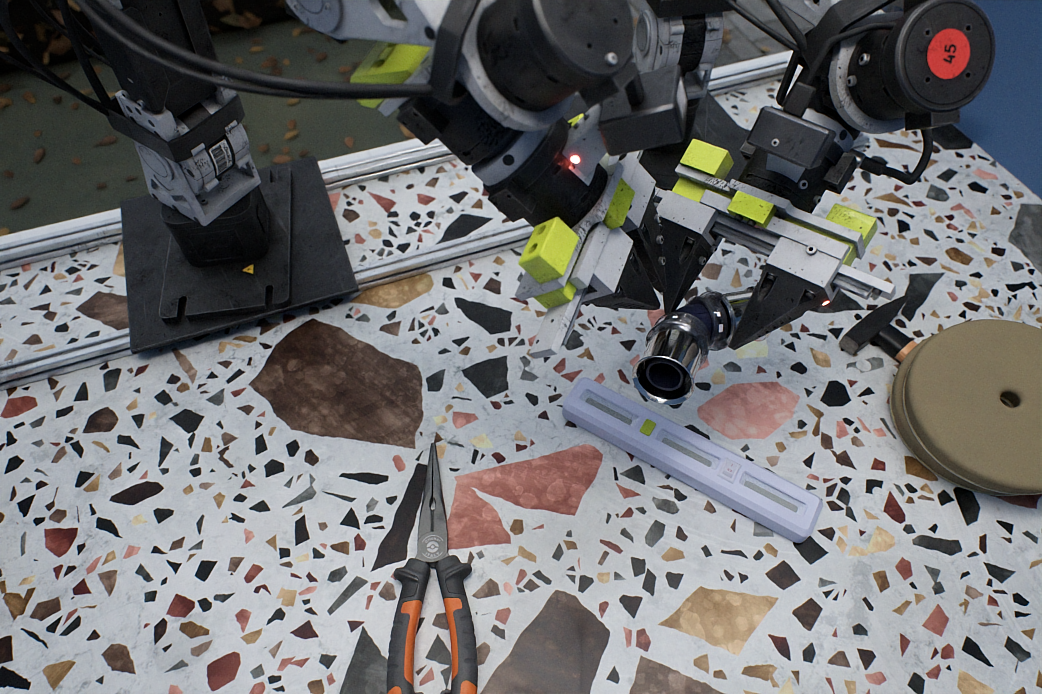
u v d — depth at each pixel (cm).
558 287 39.4
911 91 38.0
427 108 36.4
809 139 39.3
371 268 74.1
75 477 61.9
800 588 56.6
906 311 73.4
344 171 82.7
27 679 52.4
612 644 54.1
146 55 32.0
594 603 55.9
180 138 57.0
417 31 32.3
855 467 62.9
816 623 55.1
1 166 222.0
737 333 48.4
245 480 61.9
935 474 62.6
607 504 60.7
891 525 59.8
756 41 265.9
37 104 240.7
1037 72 79.5
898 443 64.4
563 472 62.5
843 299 74.3
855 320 72.7
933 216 81.7
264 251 72.4
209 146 60.1
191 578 56.8
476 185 84.4
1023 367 60.6
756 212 46.1
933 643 54.2
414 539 58.8
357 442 64.1
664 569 57.5
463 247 75.7
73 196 214.2
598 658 53.5
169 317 67.9
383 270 73.7
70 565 57.4
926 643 54.2
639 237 44.9
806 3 43.8
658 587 56.6
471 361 69.4
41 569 57.2
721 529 59.5
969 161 87.5
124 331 68.8
